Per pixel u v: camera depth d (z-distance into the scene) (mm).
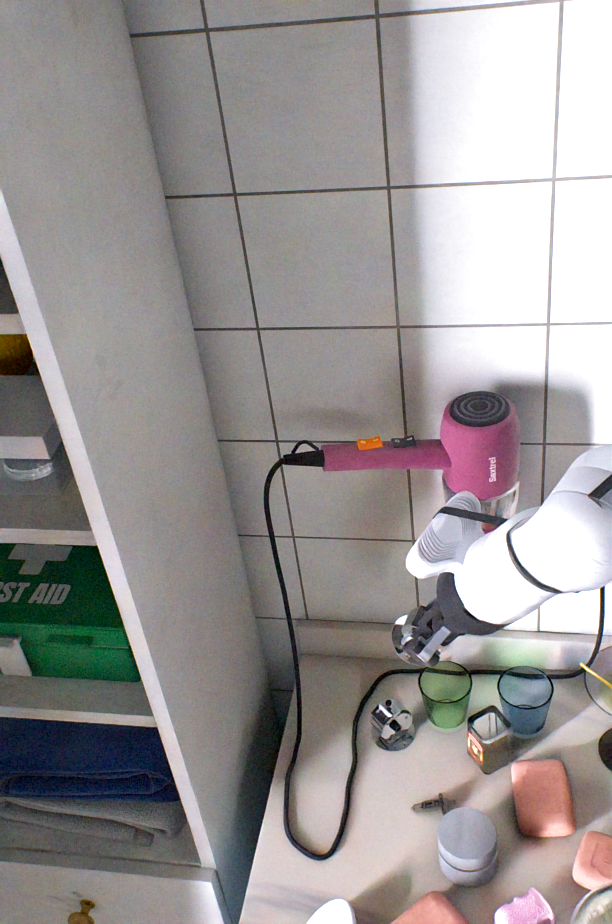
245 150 964
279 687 1468
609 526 678
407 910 1063
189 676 1108
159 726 1062
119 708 1068
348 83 908
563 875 1097
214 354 1119
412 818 1171
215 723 1206
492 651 1314
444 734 1256
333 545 1269
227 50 909
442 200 960
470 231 974
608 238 955
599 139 900
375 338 1068
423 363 1077
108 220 874
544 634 1292
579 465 719
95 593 1082
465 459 1018
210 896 1227
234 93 932
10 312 764
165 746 1083
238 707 1303
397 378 1095
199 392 1124
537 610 1276
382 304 1041
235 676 1286
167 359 1022
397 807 1185
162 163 988
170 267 1026
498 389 1081
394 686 1325
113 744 1214
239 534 1288
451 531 856
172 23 904
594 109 885
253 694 1375
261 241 1021
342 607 1338
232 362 1121
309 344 1088
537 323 1024
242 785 1329
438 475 1169
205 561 1156
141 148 946
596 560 679
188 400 1087
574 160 915
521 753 1222
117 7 889
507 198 948
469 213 963
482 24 858
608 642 1270
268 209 998
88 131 833
